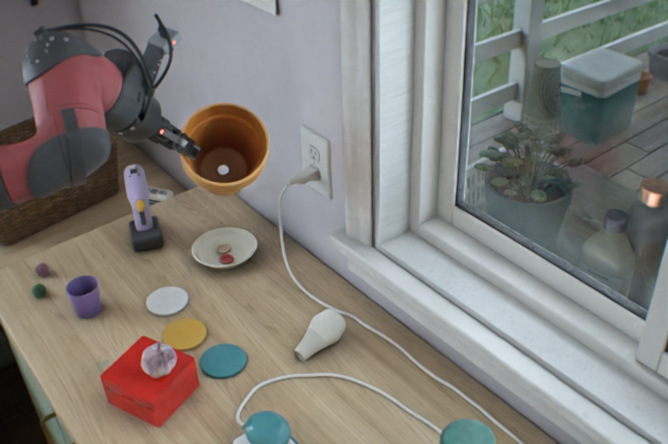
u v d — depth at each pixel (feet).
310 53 4.258
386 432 3.899
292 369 4.276
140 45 6.152
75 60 3.023
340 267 4.912
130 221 5.306
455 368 4.251
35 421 7.594
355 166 4.264
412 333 4.488
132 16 6.067
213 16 4.983
